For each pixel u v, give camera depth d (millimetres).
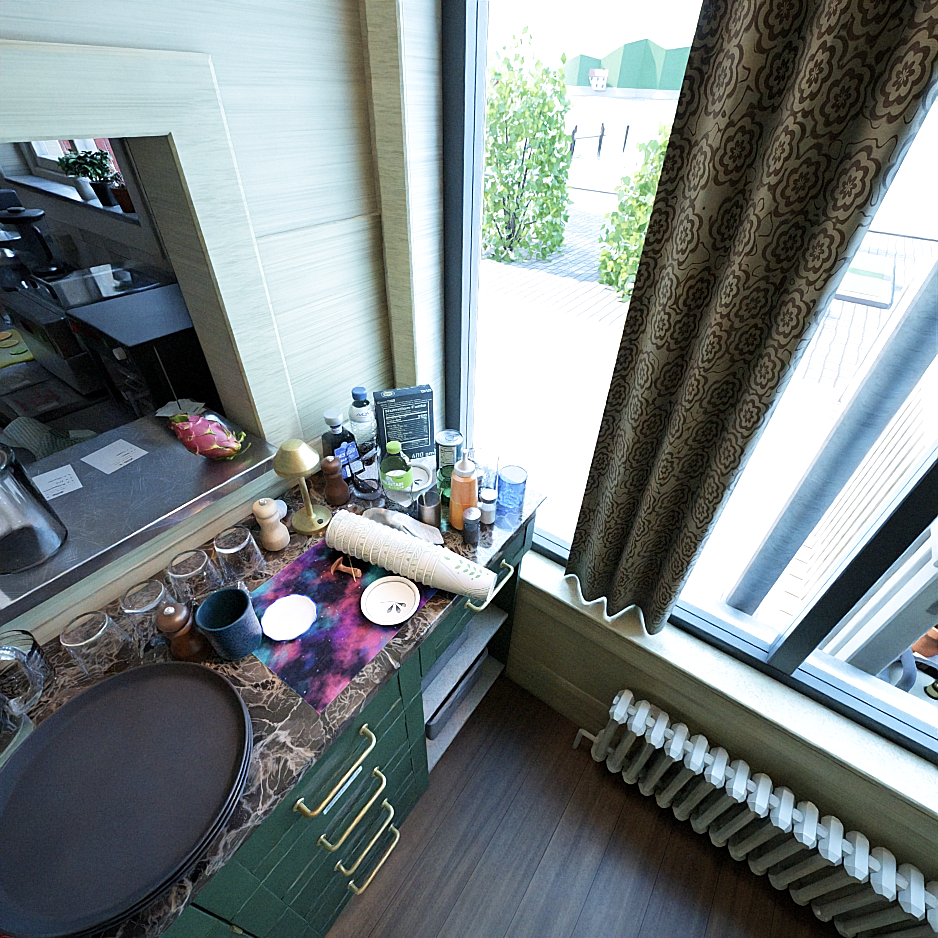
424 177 956
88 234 1928
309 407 1069
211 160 711
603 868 1314
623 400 992
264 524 920
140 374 1089
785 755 1122
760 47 583
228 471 905
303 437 1077
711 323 776
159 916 544
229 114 720
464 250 1066
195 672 727
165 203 755
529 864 1315
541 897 1263
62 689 738
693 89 669
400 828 1368
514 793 1446
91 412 1366
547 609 1367
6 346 1627
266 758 673
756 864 1214
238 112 729
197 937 656
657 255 812
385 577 891
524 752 1535
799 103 582
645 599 1262
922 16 513
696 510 988
